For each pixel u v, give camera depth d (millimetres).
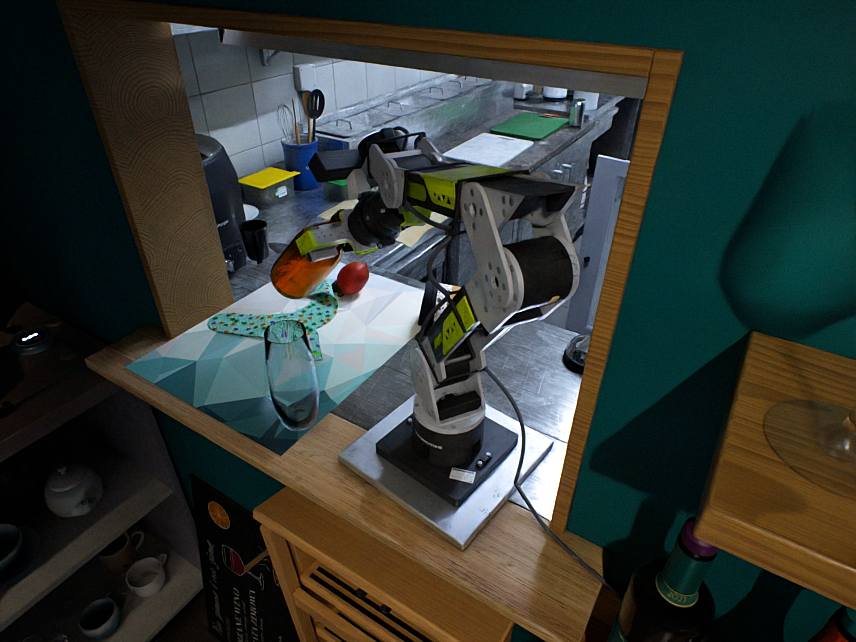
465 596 730
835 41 329
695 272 440
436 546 654
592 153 4103
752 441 339
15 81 865
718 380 474
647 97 388
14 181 1046
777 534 286
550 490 721
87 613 1450
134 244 914
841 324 401
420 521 682
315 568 965
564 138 2533
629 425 548
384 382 894
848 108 341
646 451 552
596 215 2311
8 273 1316
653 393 515
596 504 627
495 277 458
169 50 820
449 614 702
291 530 793
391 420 805
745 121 373
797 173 371
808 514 296
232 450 786
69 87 792
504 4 419
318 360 936
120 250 952
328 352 956
